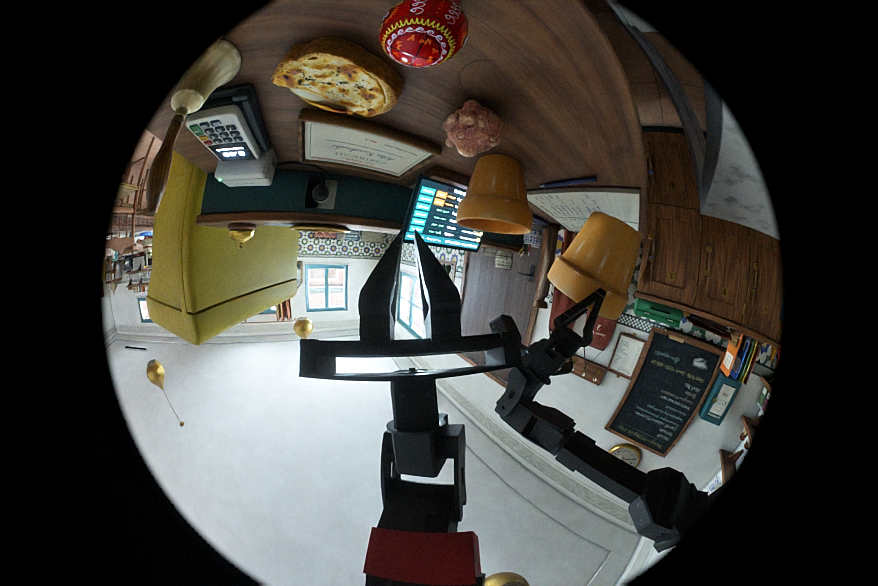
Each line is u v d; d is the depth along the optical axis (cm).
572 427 20.1
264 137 15.8
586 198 33.5
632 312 90.3
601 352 107.7
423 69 11.0
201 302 34.1
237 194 26.3
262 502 54.9
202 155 11.8
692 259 39.1
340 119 17.6
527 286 161.0
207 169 17.1
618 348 96.7
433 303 11.7
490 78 11.5
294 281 104.2
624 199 26.3
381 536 5.5
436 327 12.0
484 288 203.4
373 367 317.8
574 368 122.3
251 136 13.1
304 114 14.5
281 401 184.6
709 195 7.8
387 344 11.5
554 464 123.4
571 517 76.6
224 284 46.1
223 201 24.3
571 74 7.7
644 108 31.7
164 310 24.5
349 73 8.7
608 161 19.1
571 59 5.9
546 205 46.2
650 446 59.6
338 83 9.7
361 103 13.5
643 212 29.2
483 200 27.8
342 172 39.4
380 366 324.7
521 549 58.9
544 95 11.9
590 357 114.4
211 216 22.8
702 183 9.3
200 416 86.5
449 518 6.9
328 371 11.6
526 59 7.8
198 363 157.0
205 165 15.3
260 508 48.0
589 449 15.2
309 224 40.9
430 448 9.6
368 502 100.9
